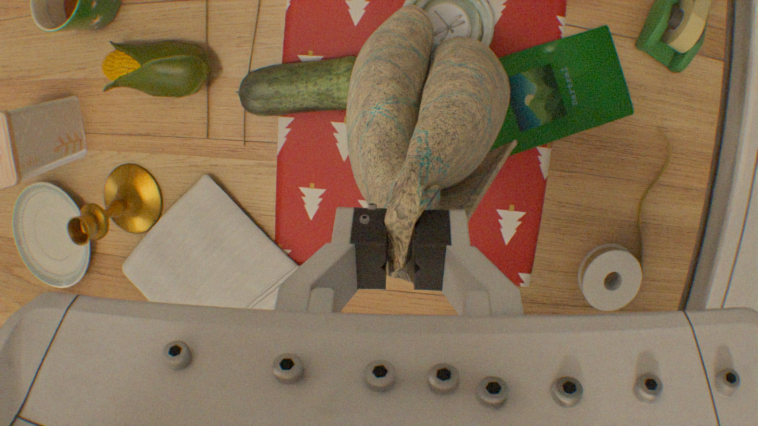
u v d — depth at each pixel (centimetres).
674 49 49.9
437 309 64.8
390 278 64.0
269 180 61.4
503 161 40.1
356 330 11.3
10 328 10.6
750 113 50.4
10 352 10.1
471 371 10.5
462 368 10.6
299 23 56.0
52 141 54.3
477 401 10.0
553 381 10.3
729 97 56.8
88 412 9.4
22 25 57.0
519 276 62.9
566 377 10.0
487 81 25.9
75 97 59.5
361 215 15.5
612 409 9.7
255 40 56.8
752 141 51.1
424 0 53.4
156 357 10.6
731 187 54.3
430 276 15.4
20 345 10.4
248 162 61.0
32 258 65.6
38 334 10.7
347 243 14.6
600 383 10.2
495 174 37.1
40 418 9.1
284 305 12.8
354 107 25.5
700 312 11.5
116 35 57.2
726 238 55.0
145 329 11.1
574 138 57.8
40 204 63.5
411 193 15.2
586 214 60.2
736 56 54.5
